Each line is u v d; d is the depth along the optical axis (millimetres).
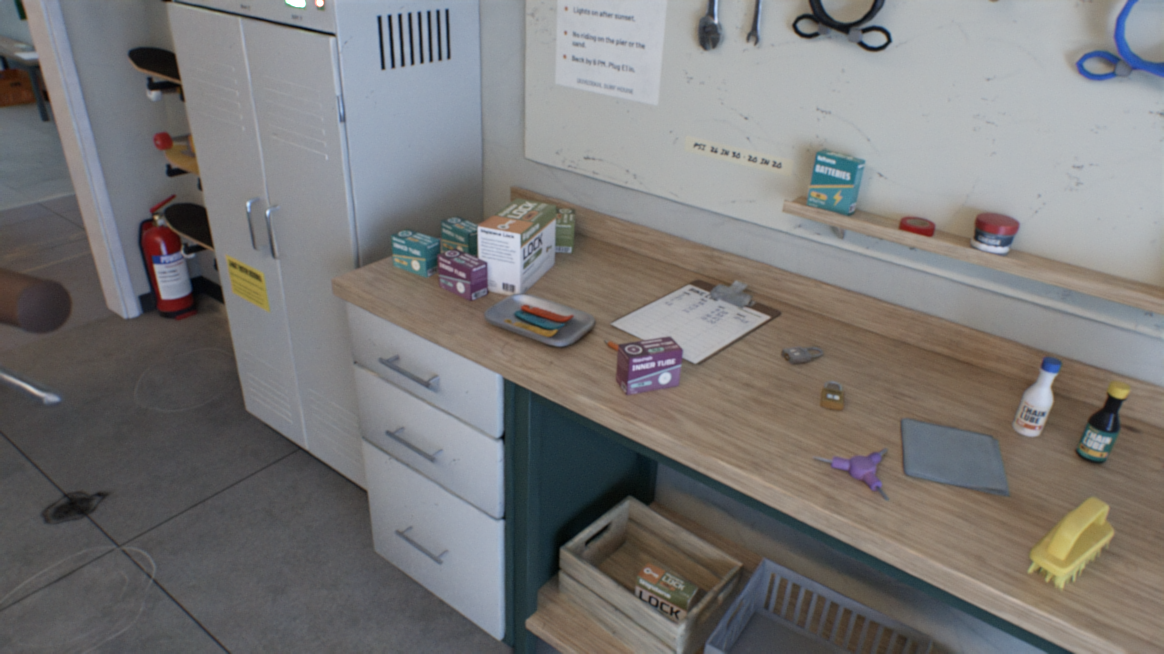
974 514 1172
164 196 3352
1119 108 1264
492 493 1706
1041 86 1318
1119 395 1238
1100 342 1421
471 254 1870
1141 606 1029
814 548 1993
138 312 3427
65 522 2318
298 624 2037
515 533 1757
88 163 3065
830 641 1799
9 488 2435
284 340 2346
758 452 1282
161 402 2864
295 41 1793
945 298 1564
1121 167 1291
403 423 1827
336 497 2463
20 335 3231
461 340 1560
